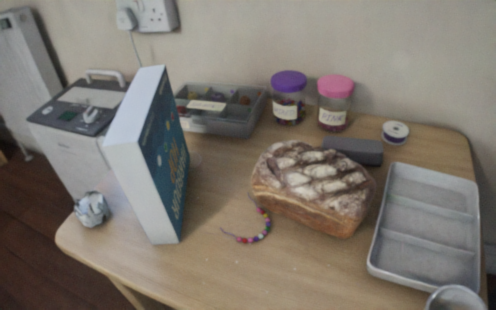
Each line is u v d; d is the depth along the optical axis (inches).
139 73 17.73
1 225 45.08
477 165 25.16
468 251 14.45
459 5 18.04
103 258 17.23
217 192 20.48
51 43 36.48
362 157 20.67
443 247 15.00
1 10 35.98
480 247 15.28
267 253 16.81
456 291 11.72
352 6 21.30
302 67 26.31
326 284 15.10
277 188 16.18
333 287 14.93
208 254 17.06
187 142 24.67
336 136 21.75
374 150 20.34
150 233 16.97
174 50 30.20
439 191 18.46
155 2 25.40
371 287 14.66
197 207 19.67
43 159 57.49
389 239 16.42
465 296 11.55
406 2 19.52
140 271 16.49
